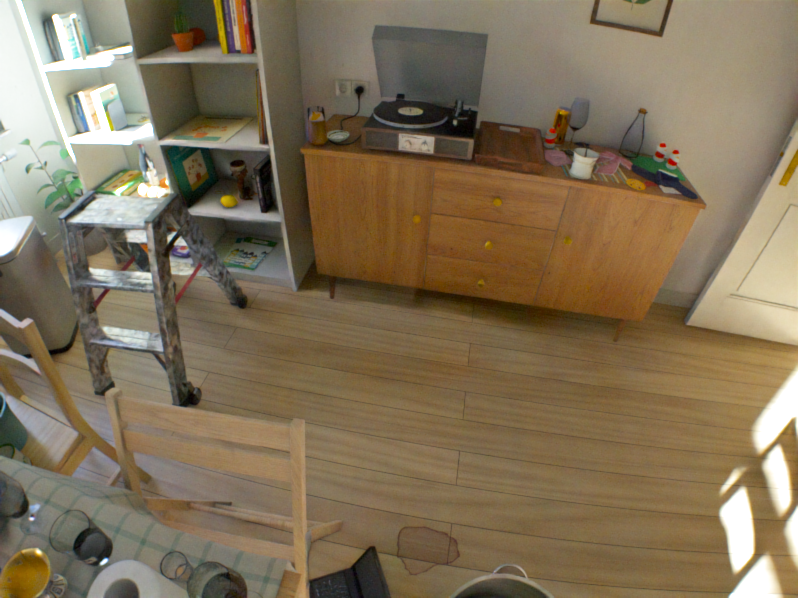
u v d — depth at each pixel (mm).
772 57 1439
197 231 1693
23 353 1794
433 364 1962
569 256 1776
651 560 1332
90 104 1835
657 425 1751
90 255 2446
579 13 1516
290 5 1605
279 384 1836
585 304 1929
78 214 1428
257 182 1929
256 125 1933
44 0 1506
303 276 2364
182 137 1806
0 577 512
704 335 2176
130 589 462
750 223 1757
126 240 1687
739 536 1377
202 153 2108
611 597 1246
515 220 1710
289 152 1901
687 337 2160
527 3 1530
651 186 1566
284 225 1999
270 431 798
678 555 1340
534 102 1787
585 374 1952
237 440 811
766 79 1500
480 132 1742
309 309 2190
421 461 1605
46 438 1083
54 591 564
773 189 1629
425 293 2323
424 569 1314
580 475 1578
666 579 1280
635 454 1647
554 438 1698
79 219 1402
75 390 1724
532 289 1927
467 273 1931
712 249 2079
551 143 1750
